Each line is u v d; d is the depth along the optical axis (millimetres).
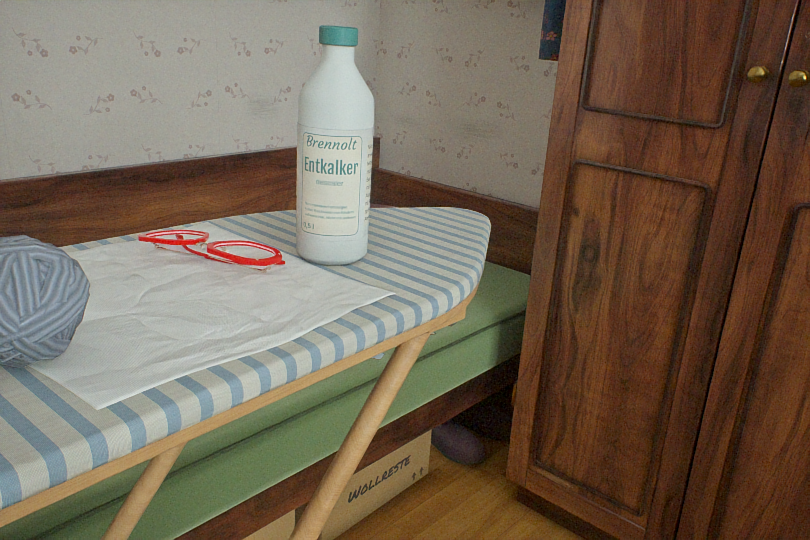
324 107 655
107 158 1745
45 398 455
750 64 1174
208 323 569
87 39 1637
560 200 1459
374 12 2252
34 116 1598
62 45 1601
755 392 1288
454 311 688
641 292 1390
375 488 1693
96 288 622
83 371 487
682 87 1256
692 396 1364
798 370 1232
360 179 688
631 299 1407
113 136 1741
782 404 1262
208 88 1894
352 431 701
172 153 1868
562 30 1378
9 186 1552
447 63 2138
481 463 1923
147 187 1788
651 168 1323
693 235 1299
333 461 697
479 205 2112
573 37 1365
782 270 1205
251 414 1256
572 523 1685
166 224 1855
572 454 1583
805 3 1107
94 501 1033
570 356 1530
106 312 578
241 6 1901
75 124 1667
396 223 863
